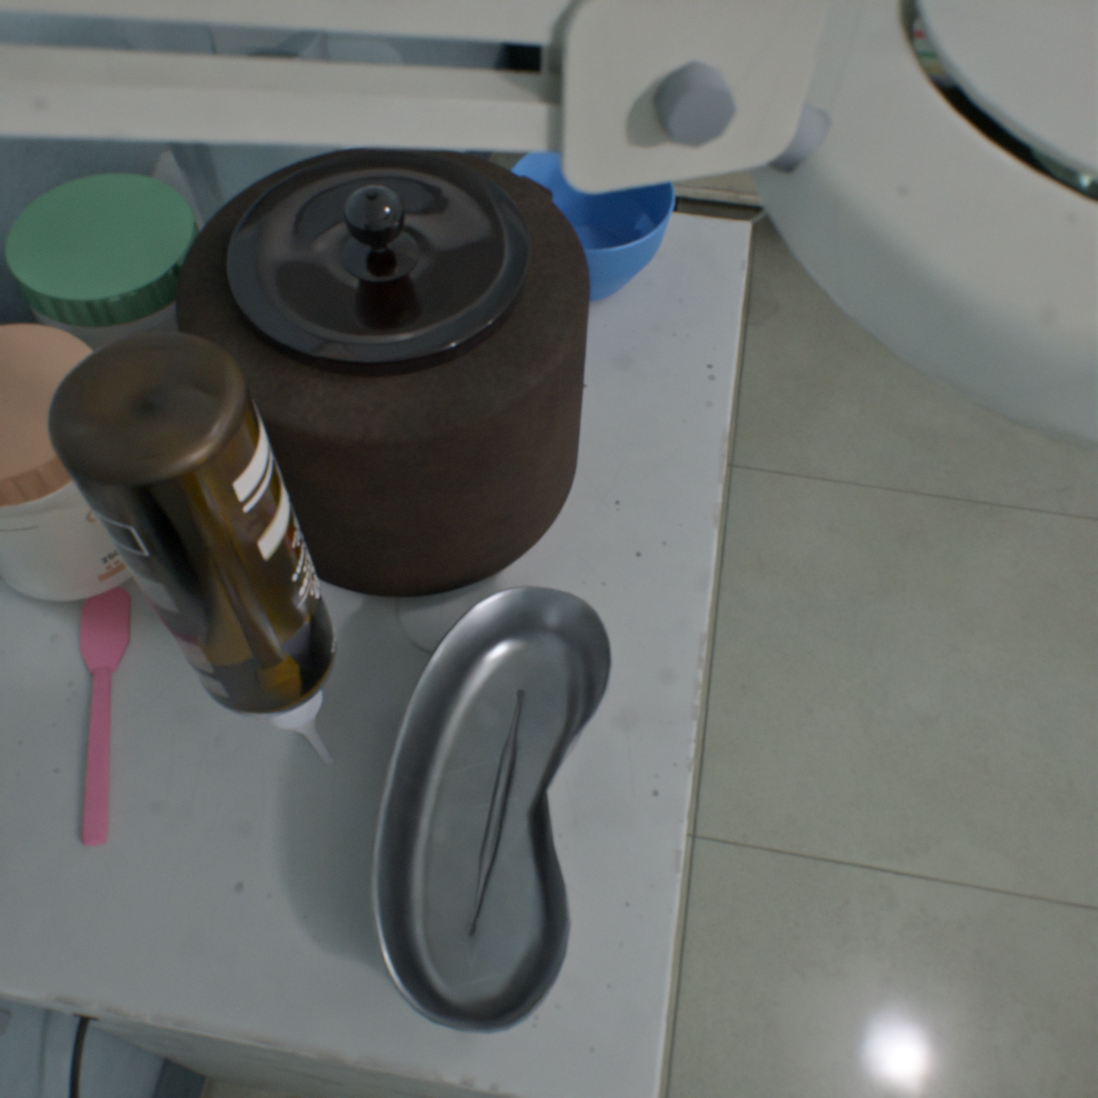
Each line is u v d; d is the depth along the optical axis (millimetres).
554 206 519
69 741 531
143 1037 896
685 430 637
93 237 561
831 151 220
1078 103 208
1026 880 1348
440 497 487
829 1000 1272
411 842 499
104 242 559
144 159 776
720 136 202
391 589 551
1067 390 200
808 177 222
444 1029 462
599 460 625
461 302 464
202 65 185
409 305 466
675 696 545
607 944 481
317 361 453
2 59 175
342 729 535
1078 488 1669
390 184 506
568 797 517
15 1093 804
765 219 1992
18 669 552
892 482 1674
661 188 666
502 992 468
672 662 556
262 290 467
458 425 450
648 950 480
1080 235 199
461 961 476
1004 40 219
